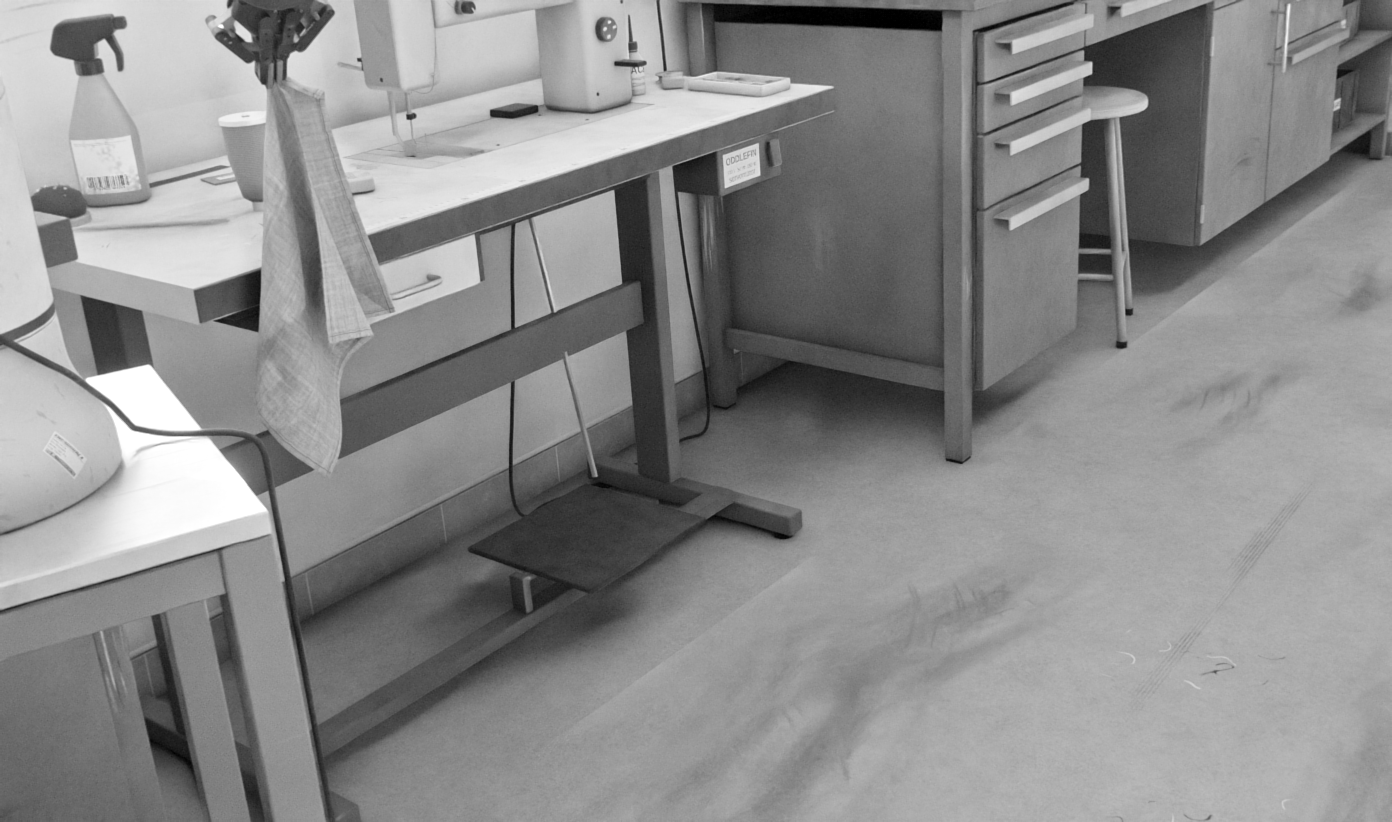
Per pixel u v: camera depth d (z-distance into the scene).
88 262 1.677
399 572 2.624
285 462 2.109
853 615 2.389
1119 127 3.465
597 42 2.294
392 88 2.045
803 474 2.902
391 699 2.104
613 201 2.924
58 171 2.023
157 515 0.920
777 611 2.416
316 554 2.492
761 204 3.048
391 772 2.068
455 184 1.928
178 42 2.130
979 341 2.834
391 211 1.813
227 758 1.283
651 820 1.934
